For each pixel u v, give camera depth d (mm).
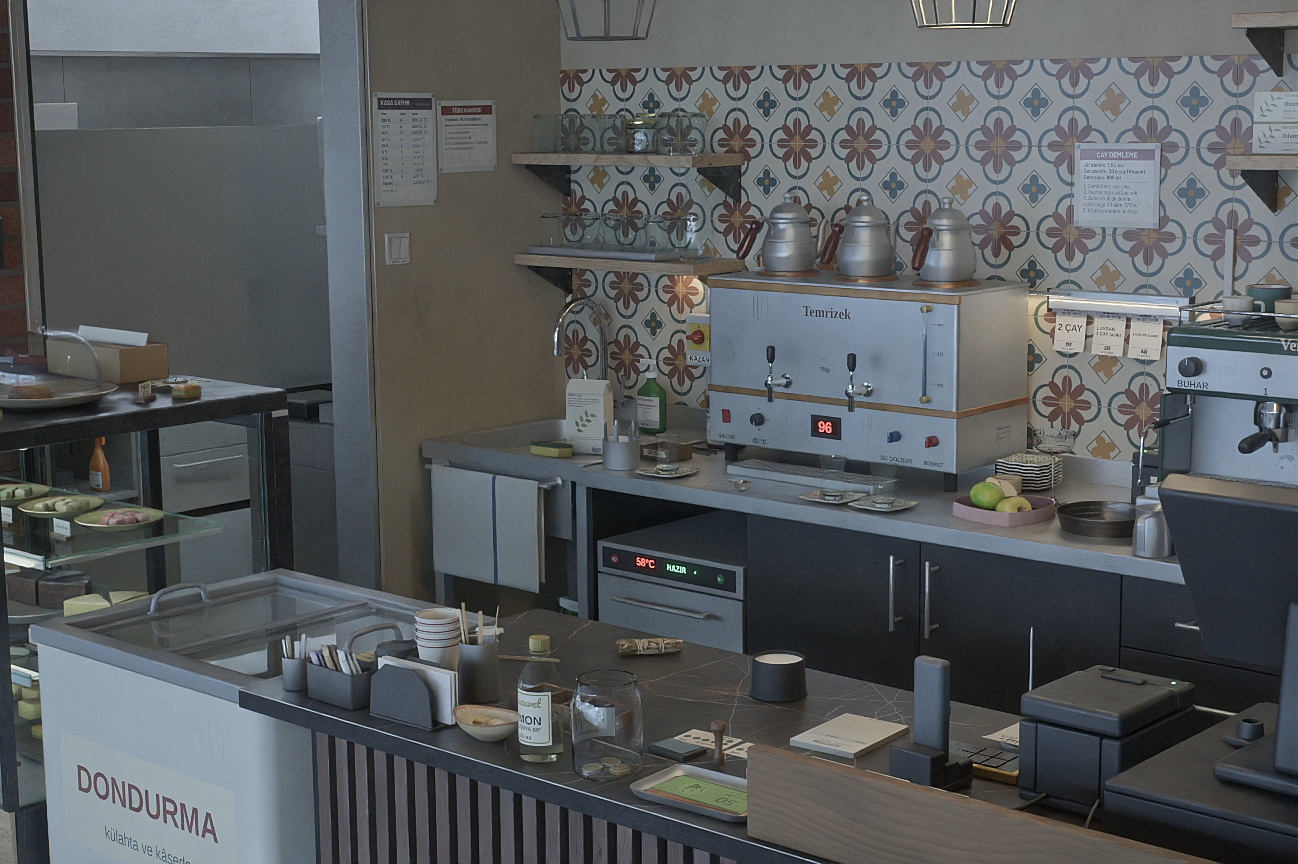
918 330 4695
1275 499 2238
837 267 5254
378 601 3783
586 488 5156
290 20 8680
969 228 4769
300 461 6105
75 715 3571
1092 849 2177
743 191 5428
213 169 6270
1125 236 4697
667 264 5350
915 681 2661
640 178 5665
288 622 3649
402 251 5423
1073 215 4780
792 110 5285
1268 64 4353
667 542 5060
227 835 3309
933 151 5015
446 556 5414
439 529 5418
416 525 5578
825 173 5241
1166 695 2588
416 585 5601
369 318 5381
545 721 2771
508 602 5877
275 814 3250
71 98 9003
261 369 6472
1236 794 2318
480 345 5691
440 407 5601
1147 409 4717
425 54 5432
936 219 4754
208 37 8378
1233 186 4508
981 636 4349
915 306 4692
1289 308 4071
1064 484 4811
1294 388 4001
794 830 2452
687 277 5597
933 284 4745
